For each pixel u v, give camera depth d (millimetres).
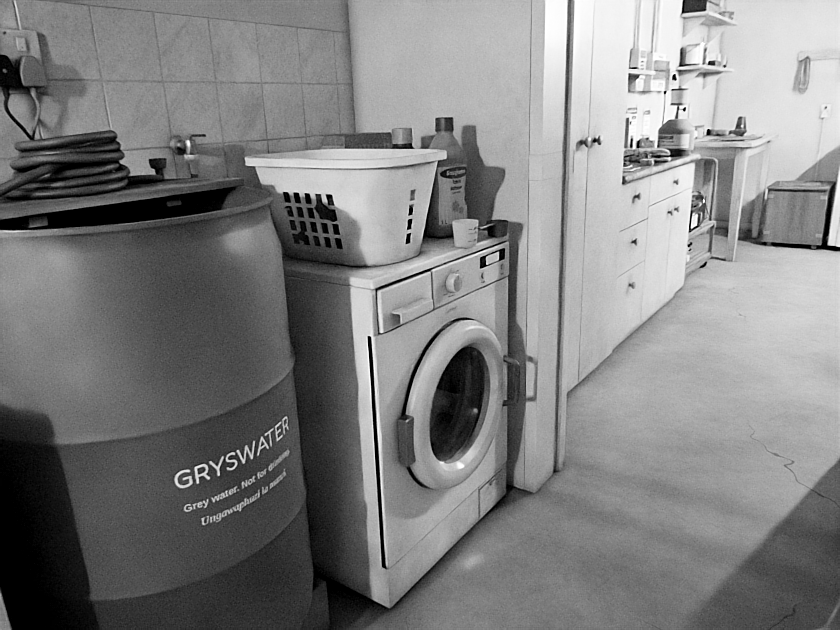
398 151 1625
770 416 2533
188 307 1008
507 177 1845
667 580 1687
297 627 1349
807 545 1799
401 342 1469
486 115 1832
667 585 1669
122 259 952
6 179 1304
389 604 1599
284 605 1287
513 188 1844
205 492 1095
